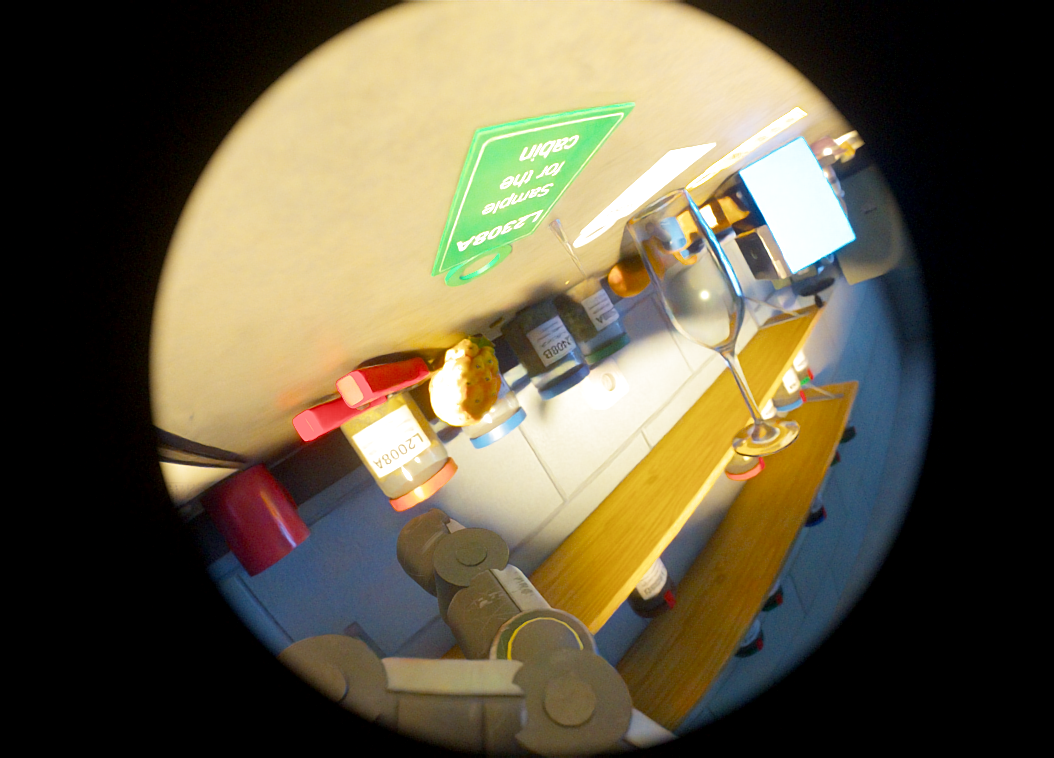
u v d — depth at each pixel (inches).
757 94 4.79
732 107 4.93
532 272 9.56
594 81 2.63
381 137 2.00
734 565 27.78
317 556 18.04
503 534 23.39
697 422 30.56
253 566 11.52
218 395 4.14
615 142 4.12
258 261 2.36
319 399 8.88
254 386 4.79
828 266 62.84
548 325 19.27
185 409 3.73
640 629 27.01
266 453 12.06
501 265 6.90
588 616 17.23
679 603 27.44
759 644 24.18
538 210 4.86
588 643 3.25
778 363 31.54
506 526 23.60
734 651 21.10
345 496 19.42
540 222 5.45
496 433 17.53
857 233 55.16
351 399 7.06
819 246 11.90
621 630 26.17
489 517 23.18
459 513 22.32
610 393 27.64
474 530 4.80
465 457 23.21
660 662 23.26
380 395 7.98
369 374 7.51
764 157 11.64
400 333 7.43
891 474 58.71
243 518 11.62
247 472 12.36
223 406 4.64
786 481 32.93
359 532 19.37
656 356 33.60
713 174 9.98
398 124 1.98
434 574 4.23
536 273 10.08
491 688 1.97
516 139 2.81
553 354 19.22
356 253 3.20
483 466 23.66
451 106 2.09
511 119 2.59
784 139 10.67
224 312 2.63
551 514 25.33
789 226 12.01
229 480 11.69
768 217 12.13
